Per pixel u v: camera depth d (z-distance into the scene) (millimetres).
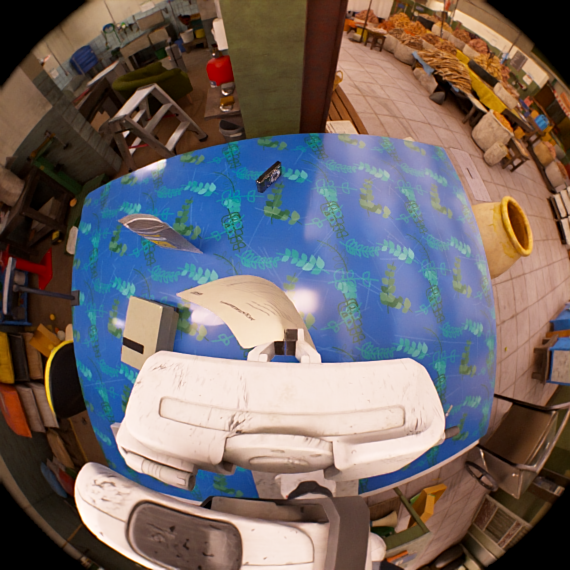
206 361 134
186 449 79
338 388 118
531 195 1650
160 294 570
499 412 1223
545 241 1528
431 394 100
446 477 1136
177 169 634
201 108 1734
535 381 1231
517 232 857
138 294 570
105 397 515
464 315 555
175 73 1177
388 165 633
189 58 2056
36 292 358
